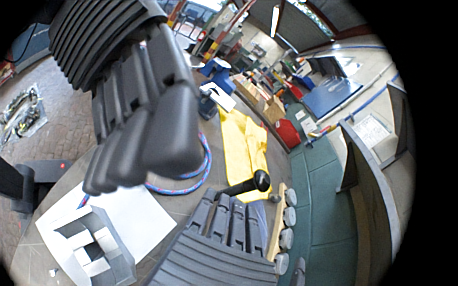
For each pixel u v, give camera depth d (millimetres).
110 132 60
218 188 292
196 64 2822
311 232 298
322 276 133
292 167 644
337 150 365
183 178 253
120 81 55
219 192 232
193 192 256
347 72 335
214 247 65
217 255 59
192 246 61
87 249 90
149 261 158
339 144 363
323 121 550
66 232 74
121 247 123
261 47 3341
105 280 72
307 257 239
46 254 56
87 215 92
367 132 184
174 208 223
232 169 342
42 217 81
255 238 93
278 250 279
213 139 356
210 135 356
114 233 135
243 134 455
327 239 215
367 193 107
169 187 236
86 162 169
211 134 361
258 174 155
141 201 198
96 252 108
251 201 301
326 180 366
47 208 95
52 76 710
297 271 67
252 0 811
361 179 150
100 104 60
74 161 761
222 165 330
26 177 159
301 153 635
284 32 2025
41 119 583
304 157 592
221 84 461
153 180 226
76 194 140
